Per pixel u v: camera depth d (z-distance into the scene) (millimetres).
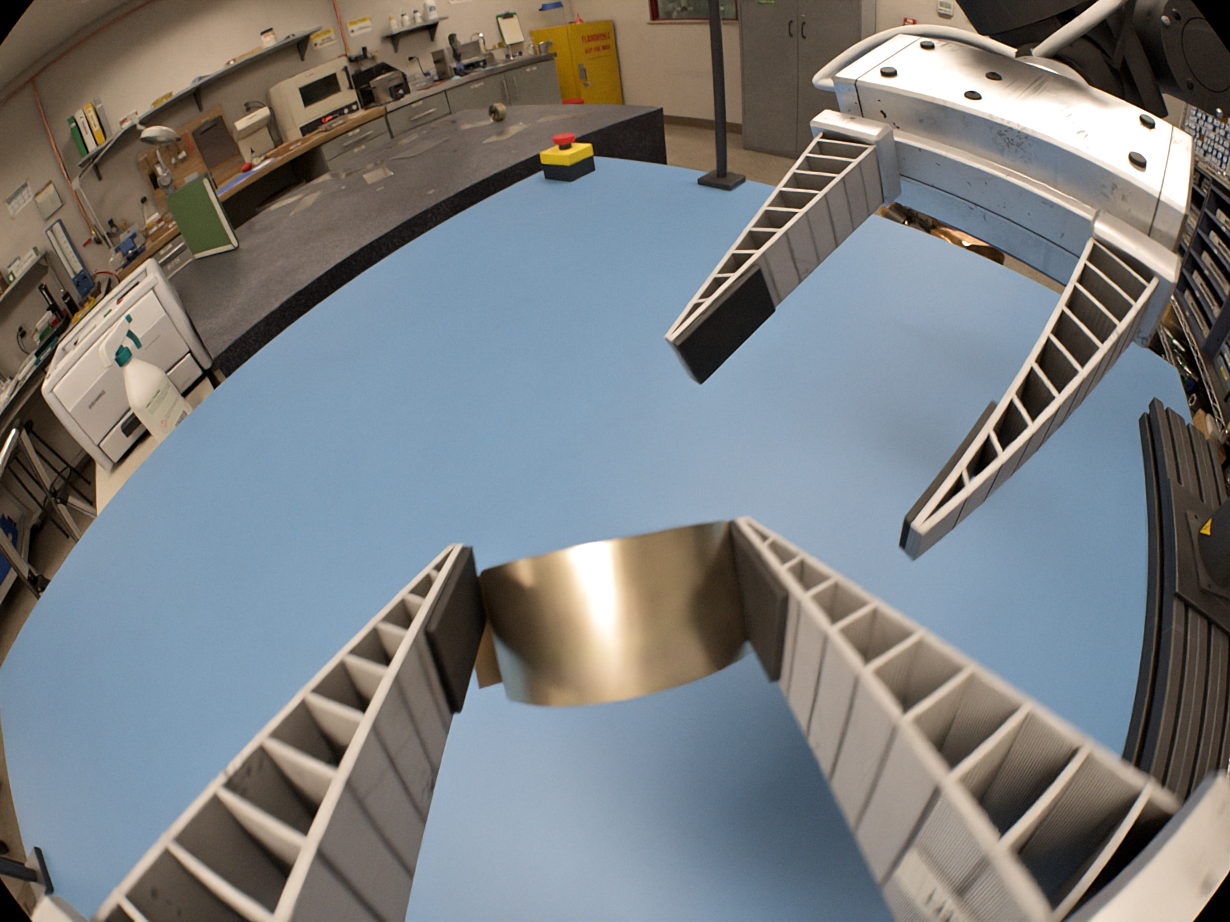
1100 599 242
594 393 433
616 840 219
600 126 1015
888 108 115
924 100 101
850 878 182
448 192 825
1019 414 75
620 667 78
